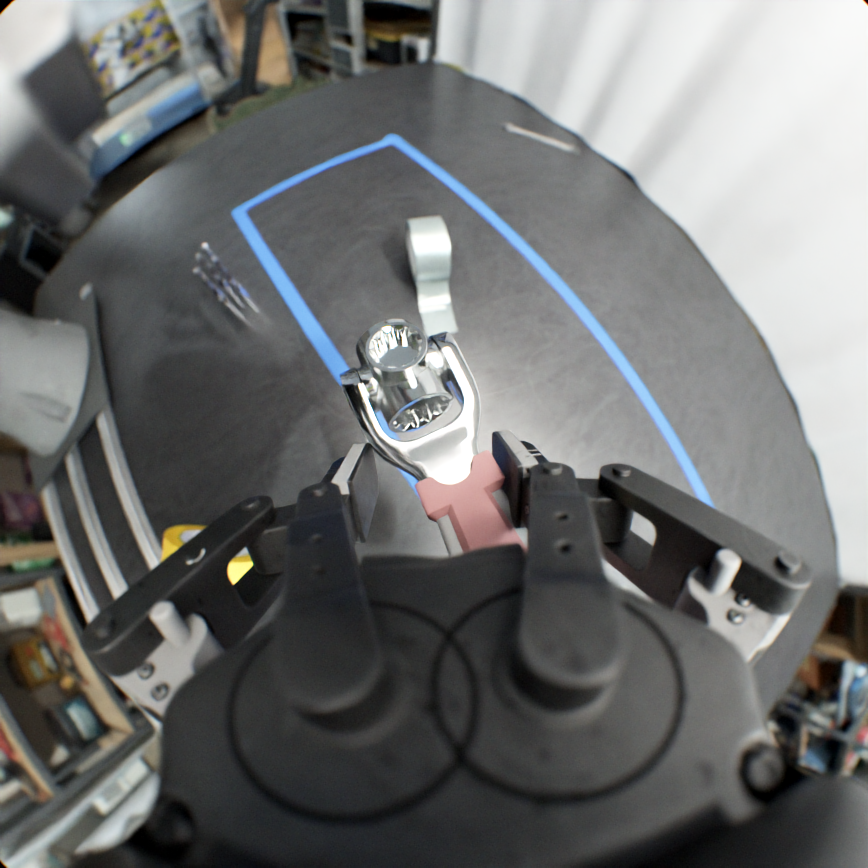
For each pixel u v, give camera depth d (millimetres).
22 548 490
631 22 182
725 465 372
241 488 330
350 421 350
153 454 327
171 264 371
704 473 367
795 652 324
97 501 307
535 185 429
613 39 234
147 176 1422
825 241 203
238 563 239
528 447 112
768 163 214
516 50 381
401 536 334
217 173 409
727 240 377
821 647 563
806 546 362
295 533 54
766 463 379
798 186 193
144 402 336
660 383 382
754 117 174
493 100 482
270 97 1051
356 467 97
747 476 372
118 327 350
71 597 842
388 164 419
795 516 369
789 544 360
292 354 358
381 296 376
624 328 392
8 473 713
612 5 168
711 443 375
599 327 388
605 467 80
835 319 257
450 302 380
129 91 1517
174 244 378
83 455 315
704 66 171
